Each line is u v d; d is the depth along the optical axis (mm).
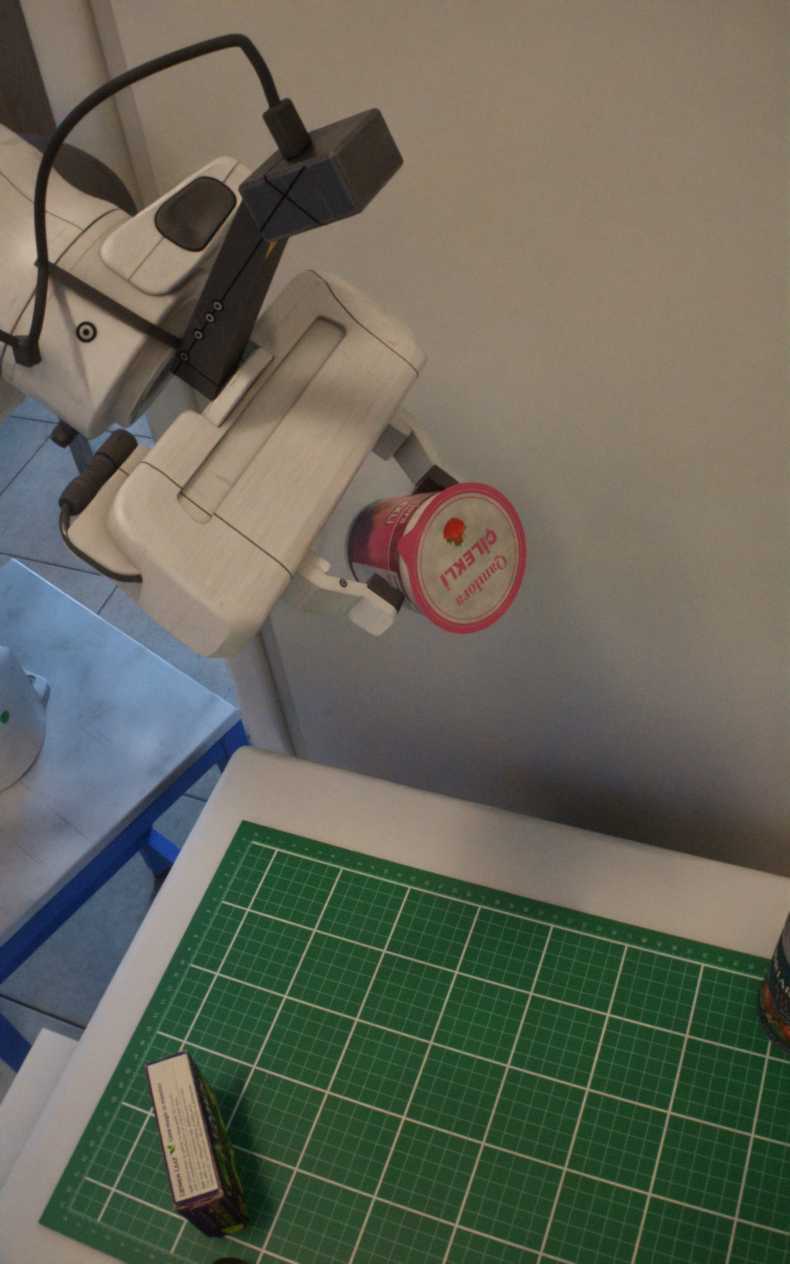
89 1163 644
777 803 814
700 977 692
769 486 607
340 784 821
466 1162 629
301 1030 693
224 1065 681
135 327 428
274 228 379
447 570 469
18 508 2401
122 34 536
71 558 2275
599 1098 647
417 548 458
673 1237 589
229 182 434
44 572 2254
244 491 442
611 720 810
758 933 710
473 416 646
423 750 926
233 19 511
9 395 518
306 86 525
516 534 489
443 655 822
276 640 885
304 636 866
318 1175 630
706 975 692
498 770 910
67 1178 639
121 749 1063
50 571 2255
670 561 675
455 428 657
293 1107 660
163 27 525
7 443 2567
